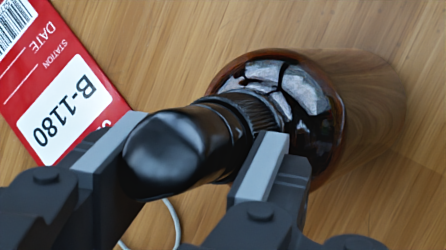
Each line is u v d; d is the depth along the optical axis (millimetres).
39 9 337
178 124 149
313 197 289
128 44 320
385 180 275
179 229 315
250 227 125
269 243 121
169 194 148
